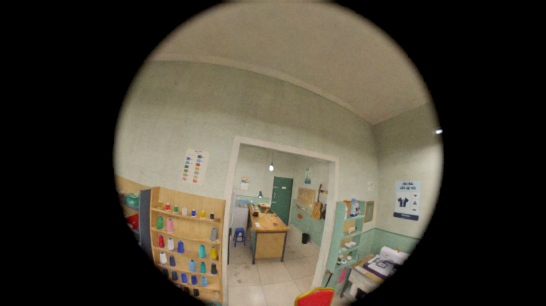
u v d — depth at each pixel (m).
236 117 0.981
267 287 1.193
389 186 1.338
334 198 1.167
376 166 1.586
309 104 1.293
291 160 4.613
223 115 0.944
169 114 0.774
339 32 0.604
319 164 3.331
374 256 1.033
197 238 0.643
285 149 1.076
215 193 0.817
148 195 0.557
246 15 0.546
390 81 0.885
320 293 0.573
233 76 1.042
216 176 0.844
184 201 0.713
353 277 0.909
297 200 4.148
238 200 3.701
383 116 1.529
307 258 2.080
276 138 1.070
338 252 0.920
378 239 1.228
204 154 0.839
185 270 0.524
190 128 0.829
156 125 0.717
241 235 2.899
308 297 0.547
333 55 0.849
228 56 0.968
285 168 4.469
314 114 1.287
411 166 1.051
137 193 0.548
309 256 2.159
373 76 0.926
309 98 1.316
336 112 1.439
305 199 3.583
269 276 1.461
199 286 0.516
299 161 4.657
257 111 1.058
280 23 0.622
